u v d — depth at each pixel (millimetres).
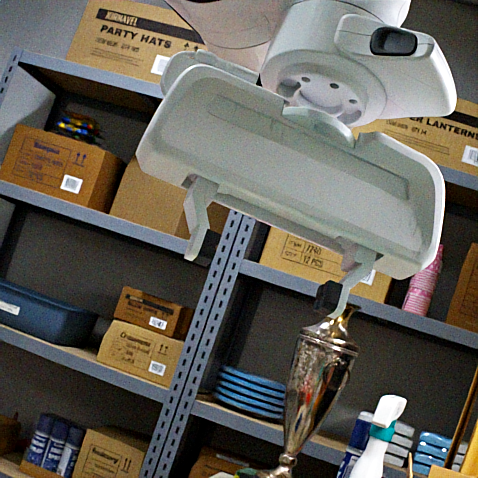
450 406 2780
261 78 603
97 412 3002
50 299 2975
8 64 2769
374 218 557
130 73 2734
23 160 2804
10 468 2649
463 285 2476
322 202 548
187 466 2896
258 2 621
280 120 557
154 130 527
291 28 577
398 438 2450
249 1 621
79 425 2731
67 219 3124
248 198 560
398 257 557
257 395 2506
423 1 3003
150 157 531
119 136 3141
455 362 2799
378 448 1186
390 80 563
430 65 537
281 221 569
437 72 543
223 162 534
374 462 1182
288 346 2913
